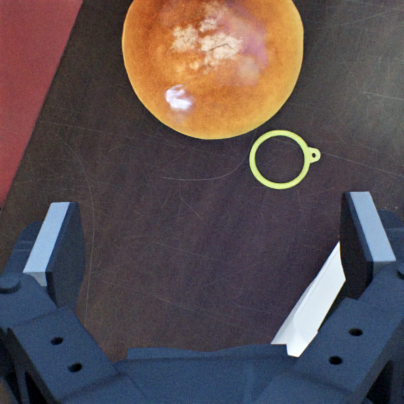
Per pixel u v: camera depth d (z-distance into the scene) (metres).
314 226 0.428
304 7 0.412
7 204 0.481
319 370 0.129
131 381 0.125
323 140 0.419
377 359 0.131
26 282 0.166
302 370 0.129
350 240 0.191
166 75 0.383
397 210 0.413
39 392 0.148
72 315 0.146
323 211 0.425
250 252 0.440
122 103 0.449
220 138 0.412
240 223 0.439
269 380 0.136
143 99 0.406
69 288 0.190
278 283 0.438
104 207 0.462
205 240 0.447
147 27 0.385
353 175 0.417
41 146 0.468
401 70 0.403
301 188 0.427
